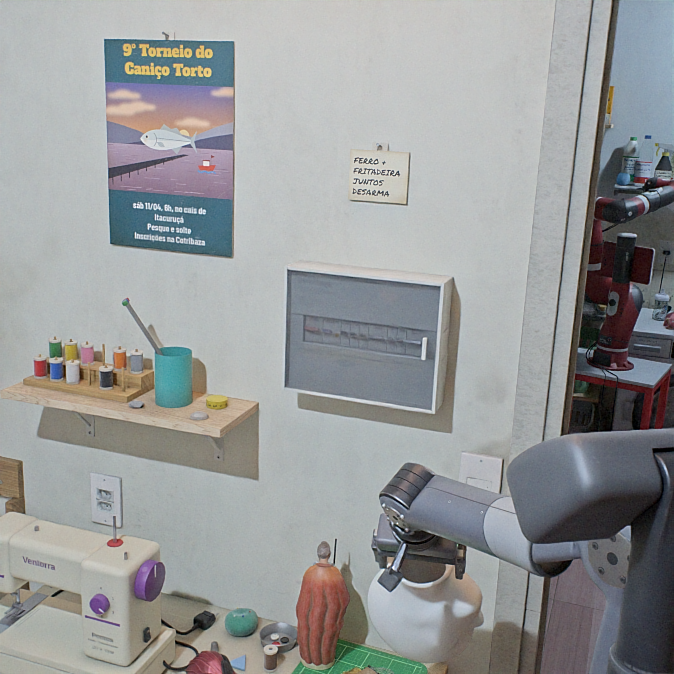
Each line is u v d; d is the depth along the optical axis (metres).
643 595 0.607
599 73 1.359
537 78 1.391
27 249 1.823
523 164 1.430
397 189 1.507
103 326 1.802
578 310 1.492
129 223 1.712
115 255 1.750
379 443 1.642
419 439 1.611
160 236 1.694
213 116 1.596
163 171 1.659
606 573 0.802
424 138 1.477
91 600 1.502
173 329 1.743
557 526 0.602
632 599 0.618
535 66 1.388
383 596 1.325
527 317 1.478
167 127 1.635
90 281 1.786
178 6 1.577
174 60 1.598
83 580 1.517
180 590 1.894
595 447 0.583
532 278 1.459
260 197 1.609
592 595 3.349
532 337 1.483
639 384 3.672
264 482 1.753
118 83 1.649
